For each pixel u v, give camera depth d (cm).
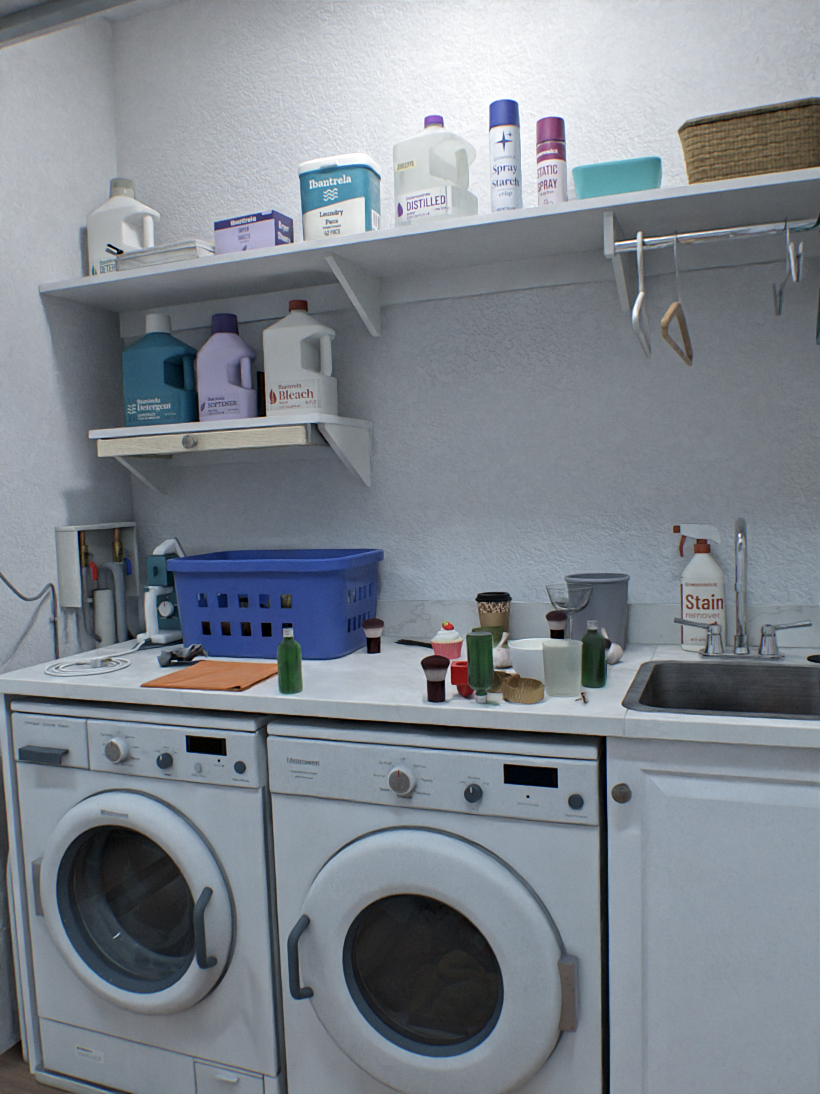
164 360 206.8
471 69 194.6
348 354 210.7
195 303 222.7
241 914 160.0
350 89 205.4
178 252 191.0
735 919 128.9
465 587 204.5
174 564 189.9
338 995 148.5
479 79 194.2
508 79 191.8
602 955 138.4
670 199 153.6
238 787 158.1
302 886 154.8
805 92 170.7
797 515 177.4
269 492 221.4
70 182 214.6
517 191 168.5
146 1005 164.0
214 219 221.3
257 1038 161.0
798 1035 126.7
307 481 217.3
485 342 198.3
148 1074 171.6
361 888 145.4
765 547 180.1
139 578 238.1
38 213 204.5
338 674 168.5
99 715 167.9
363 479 204.6
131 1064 173.0
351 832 150.3
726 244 176.4
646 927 134.3
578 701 140.7
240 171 217.6
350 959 149.1
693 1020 132.2
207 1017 164.8
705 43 176.6
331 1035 150.4
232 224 191.7
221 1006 163.4
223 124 218.4
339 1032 149.4
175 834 159.1
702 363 181.9
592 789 133.8
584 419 191.6
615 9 182.5
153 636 207.6
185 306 223.9
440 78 197.4
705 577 176.0
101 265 213.2
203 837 162.6
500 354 197.3
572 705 138.3
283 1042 163.1
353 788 148.7
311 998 151.2
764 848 126.6
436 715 141.0
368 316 197.8
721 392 181.0
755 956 128.2
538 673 151.1
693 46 177.5
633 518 189.4
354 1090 154.2
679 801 130.6
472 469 201.7
